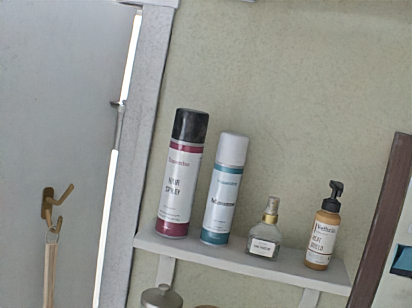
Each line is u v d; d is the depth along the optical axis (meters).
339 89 0.765
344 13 0.743
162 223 0.745
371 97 0.758
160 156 0.836
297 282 0.686
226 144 0.719
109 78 0.792
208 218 0.745
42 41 0.670
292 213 0.813
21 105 0.673
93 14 0.727
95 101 0.783
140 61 0.802
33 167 0.719
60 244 0.802
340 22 0.747
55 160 0.750
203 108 0.810
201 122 0.715
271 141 0.799
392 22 0.731
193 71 0.802
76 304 0.867
